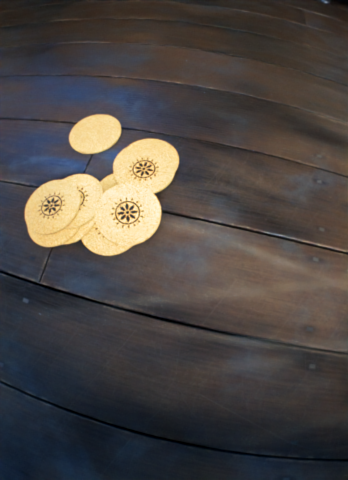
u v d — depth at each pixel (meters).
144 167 0.448
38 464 0.292
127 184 0.426
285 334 0.358
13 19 0.745
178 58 0.585
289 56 0.600
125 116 0.510
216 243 0.410
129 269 0.397
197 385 0.337
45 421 0.317
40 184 0.455
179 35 0.631
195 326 0.376
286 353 0.348
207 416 0.321
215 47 0.606
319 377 0.333
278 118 0.507
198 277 0.391
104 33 0.647
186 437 0.311
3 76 0.597
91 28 0.664
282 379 0.336
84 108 0.524
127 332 0.364
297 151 0.475
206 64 0.575
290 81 0.556
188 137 0.487
